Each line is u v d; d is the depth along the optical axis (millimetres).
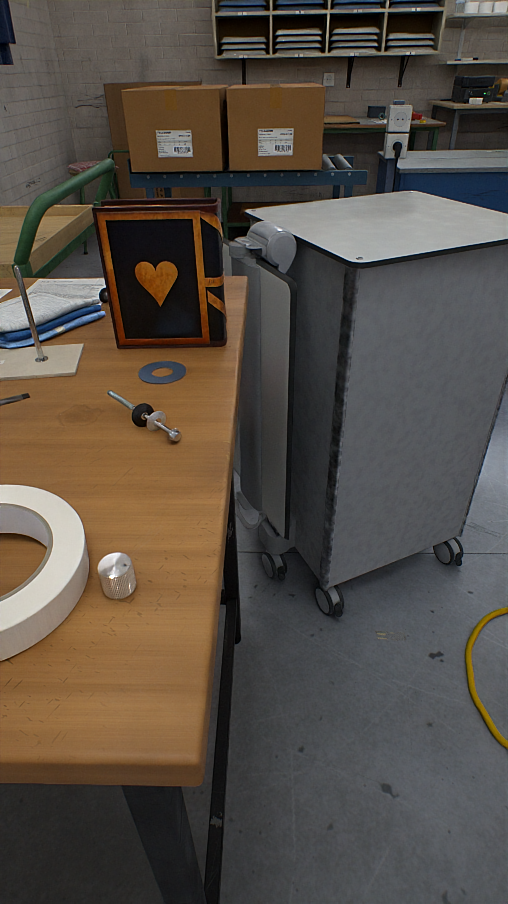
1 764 246
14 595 286
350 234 941
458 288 939
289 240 915
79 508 382
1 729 254
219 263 549
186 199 542
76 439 454
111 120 4032
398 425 1068
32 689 270
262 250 914
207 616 304
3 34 2940
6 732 253
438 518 1321
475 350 1046
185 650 287
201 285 557
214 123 2192
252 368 1030
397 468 1142
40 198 879
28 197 3610
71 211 1343
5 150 3294
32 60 3670
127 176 4249
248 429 1133
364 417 1013
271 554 1391
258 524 1257
